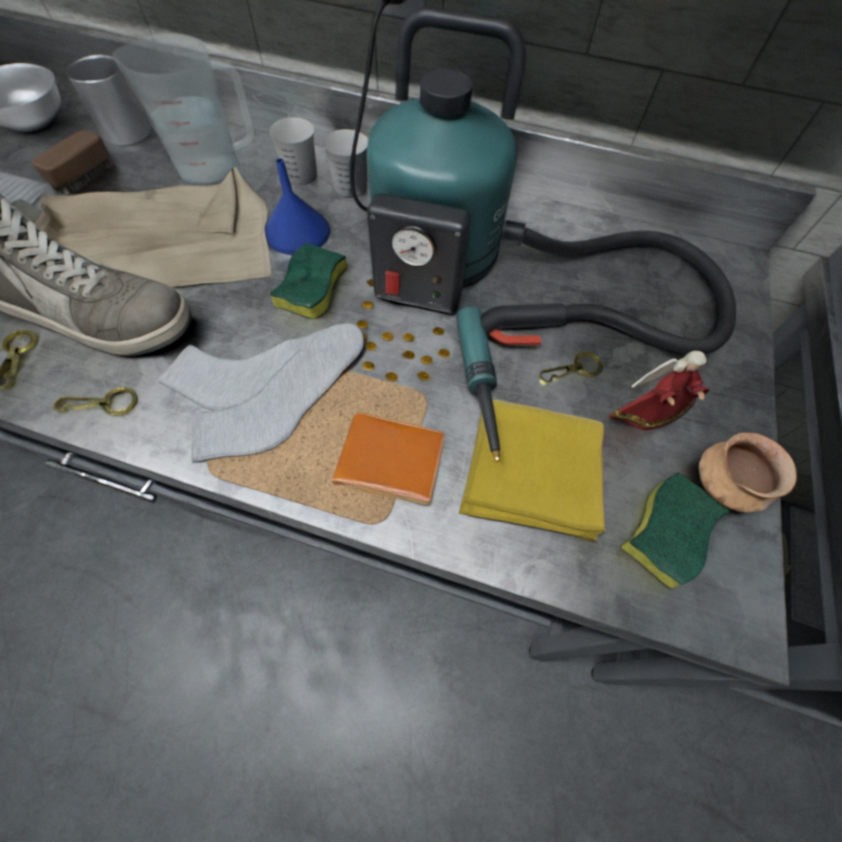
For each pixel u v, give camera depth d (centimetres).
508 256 71.8
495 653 126.6
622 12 57.5
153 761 112.6
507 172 56.3
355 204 76.3
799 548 123.0
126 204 73.6
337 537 51.8
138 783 110.5
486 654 126.4
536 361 62.4
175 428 55.7
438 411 58.2
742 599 48.7
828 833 110.8
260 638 126.2
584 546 50.7
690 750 117.7
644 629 46.9
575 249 69.2
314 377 58.6
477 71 67.7
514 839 108.2
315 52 72.4
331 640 126.6
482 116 56.1
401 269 59.8
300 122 74.8
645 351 63.9
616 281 70.1
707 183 69.0
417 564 50.7
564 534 51.3
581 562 49.9
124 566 133.8
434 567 49.3
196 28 74.9
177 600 130.0
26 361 59.4
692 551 48.2
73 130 83.0
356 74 73.2
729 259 73.3
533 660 126.1
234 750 114.2
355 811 109.5
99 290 56.5
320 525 50.8
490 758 115.4
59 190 75.2
